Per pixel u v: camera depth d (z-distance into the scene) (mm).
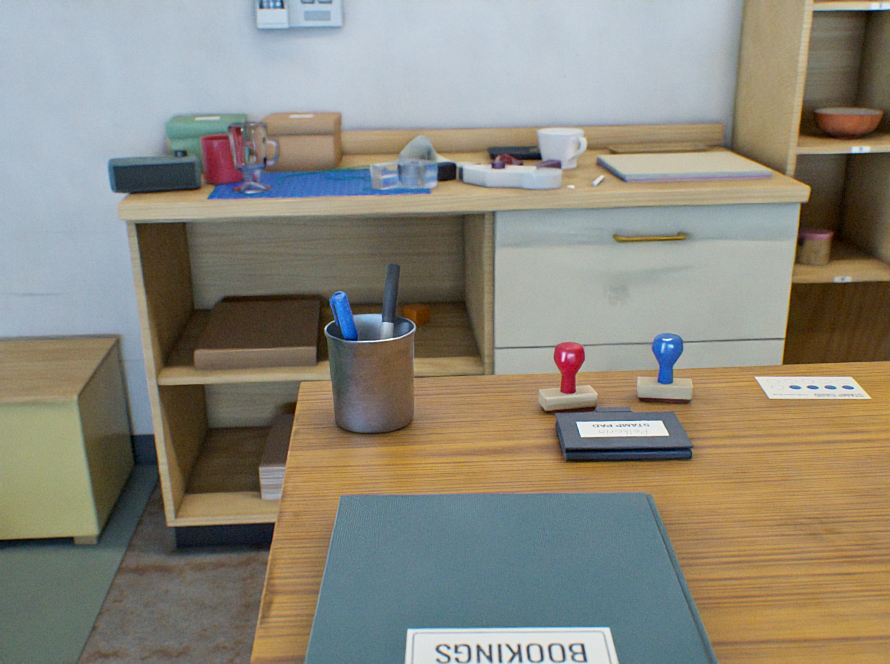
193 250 2507
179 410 2321
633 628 570
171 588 2164
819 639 591
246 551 2303
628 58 2409
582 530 673
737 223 2034
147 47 2331
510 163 2214
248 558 2274
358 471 804
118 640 1994
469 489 773
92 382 2312
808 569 662
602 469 802
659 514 696
